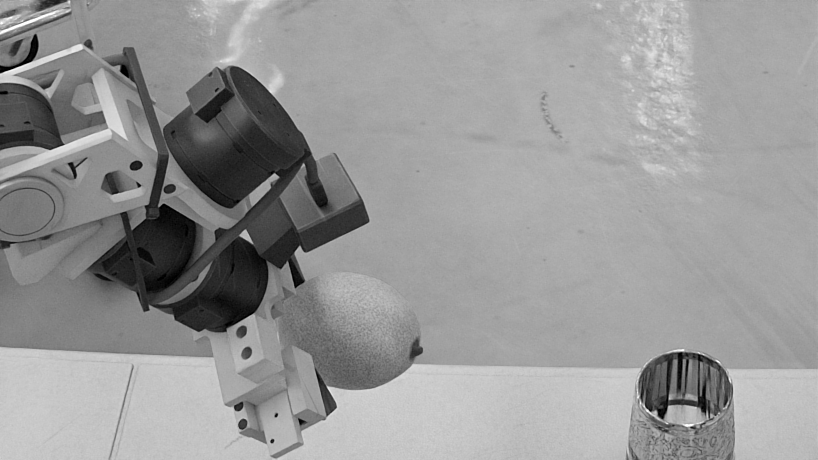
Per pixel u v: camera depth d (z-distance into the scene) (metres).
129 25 2.732
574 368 1.270
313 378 0.978
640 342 2.219
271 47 2.684
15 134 0.821
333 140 2.521
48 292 2.297
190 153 0.887
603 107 2.565
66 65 0.880
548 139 2.515
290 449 0.946
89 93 2.609
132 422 1.231
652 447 1.062
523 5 2.751
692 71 2.622
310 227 0.959
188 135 0.889
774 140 2.502
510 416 1.233
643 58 2.647
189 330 2.245
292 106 2.579
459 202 2.420
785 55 2.645
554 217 2.395
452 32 2.703
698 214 2.393
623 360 2.197
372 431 1.225
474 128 2.536
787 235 2.358
